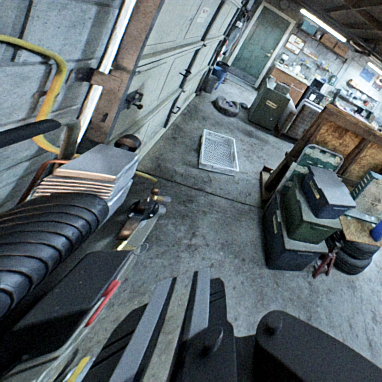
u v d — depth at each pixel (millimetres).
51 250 390
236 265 1244
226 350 53
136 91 871
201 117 2659
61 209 420
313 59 5634
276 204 1627
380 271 1896
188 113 2542
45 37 467
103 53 638
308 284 1393
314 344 54
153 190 583
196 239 1247
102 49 618
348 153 2121
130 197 1233
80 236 430
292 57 5465
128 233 457
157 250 1079
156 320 64
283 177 1913
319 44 5524
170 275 1022
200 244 1234
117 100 662
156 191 586
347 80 6141
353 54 5884
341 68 5863
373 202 1856
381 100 6734
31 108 534
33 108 538
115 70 628
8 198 667
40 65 493
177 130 2119
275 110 3496
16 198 695
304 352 53
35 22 440
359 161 2216
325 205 1269
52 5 447
